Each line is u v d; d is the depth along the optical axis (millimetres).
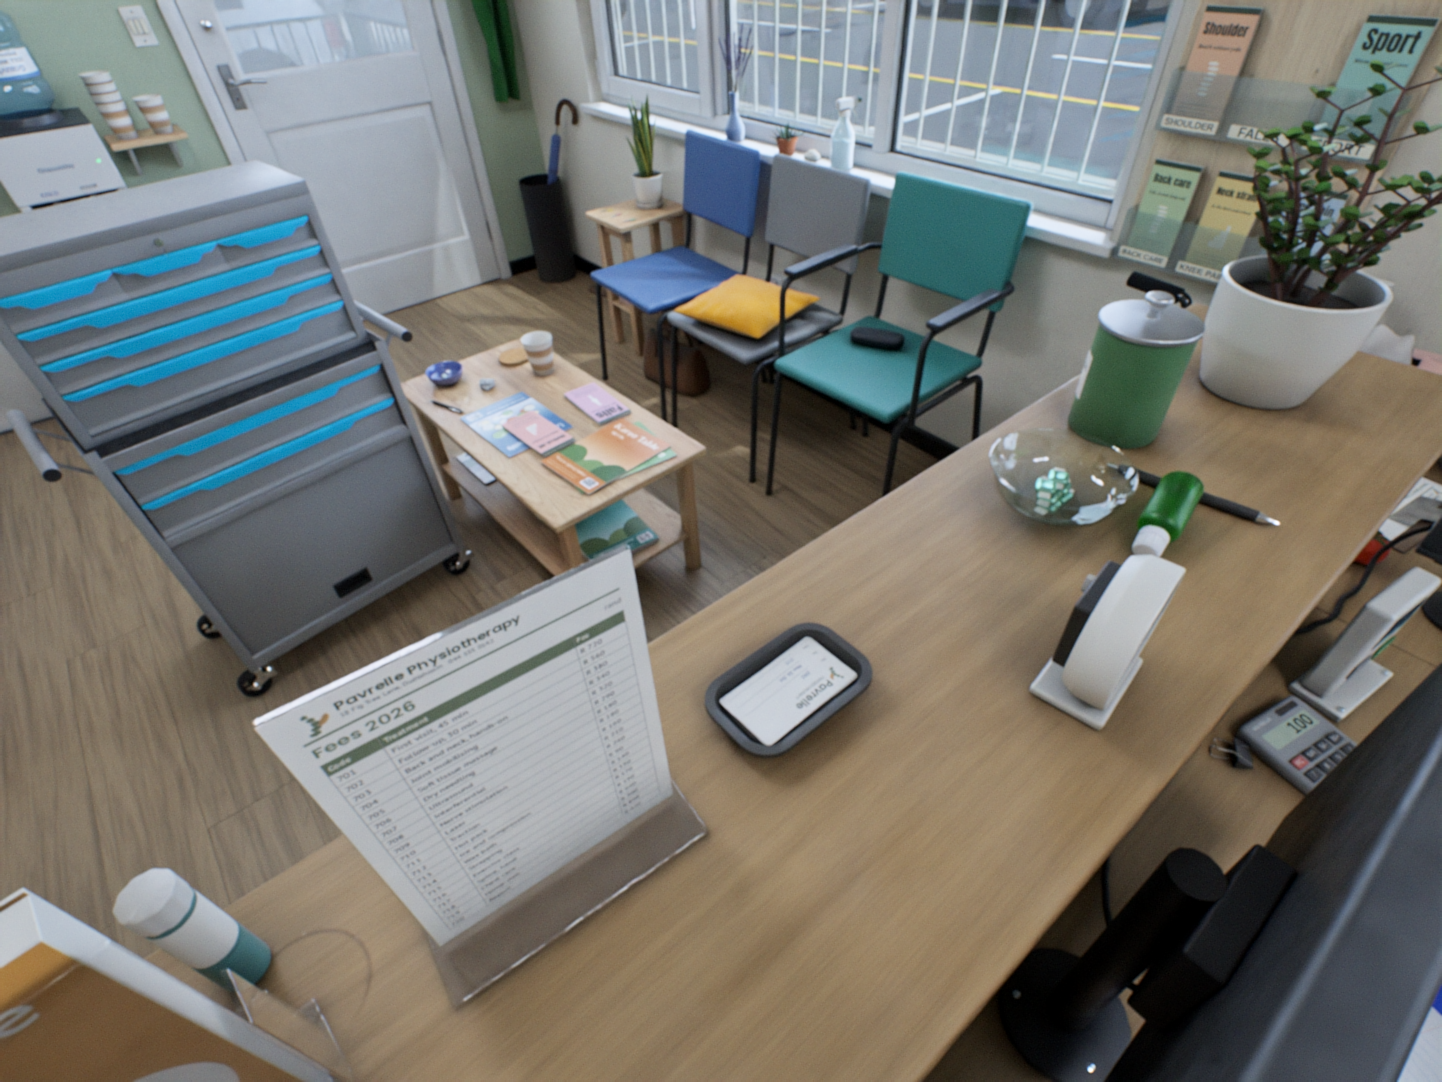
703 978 379
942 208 1954
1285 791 799
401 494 1925
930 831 432
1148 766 458
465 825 345
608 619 325
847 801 449
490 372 2222
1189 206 1581
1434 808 349
